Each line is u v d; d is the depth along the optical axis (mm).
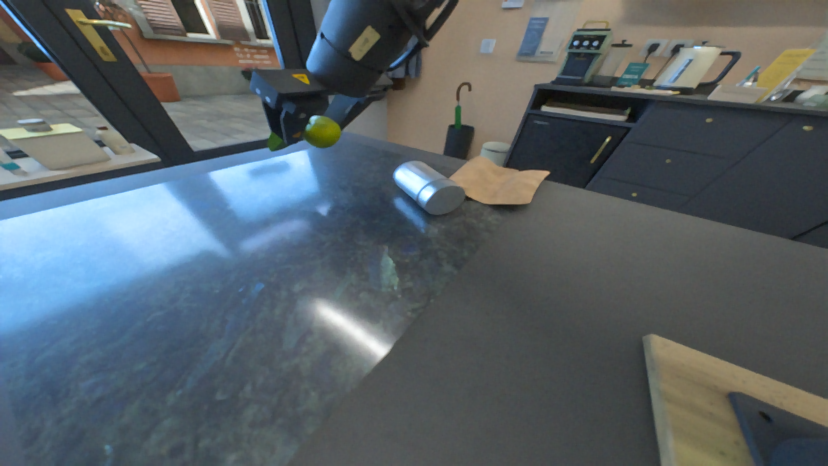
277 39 1485
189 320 157
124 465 102
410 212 282
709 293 204
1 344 139
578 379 142
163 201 273
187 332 150
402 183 291
